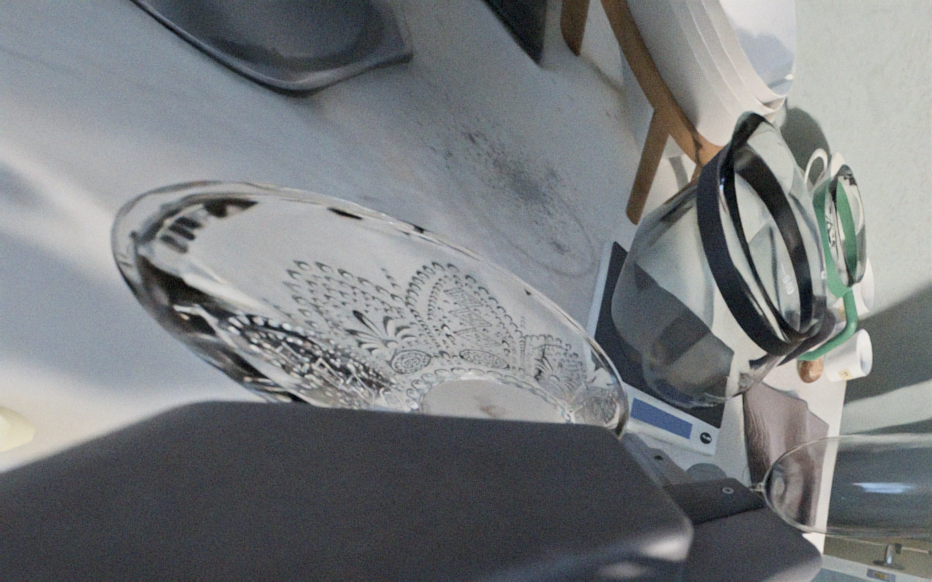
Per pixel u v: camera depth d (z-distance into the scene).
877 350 0.644
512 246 0.152
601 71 0.183
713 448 0.243
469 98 0.142
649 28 0.131
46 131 0.089
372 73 0.123
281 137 0.109
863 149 0.326
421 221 0.130
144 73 0.097
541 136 0.161
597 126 0.181
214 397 0.101
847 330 0.278
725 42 0.128
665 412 0.203
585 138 0.176
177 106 0.099
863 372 0.451
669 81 0.143
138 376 0.094
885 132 0.313
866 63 0.276
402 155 0.127
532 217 0.158
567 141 0.170
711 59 0.130
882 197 0.364
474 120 0.143
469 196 0.141
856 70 0.280
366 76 0.122
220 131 0.103
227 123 0.104
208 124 0.102
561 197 0.167
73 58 0.091
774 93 0.158
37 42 0.089
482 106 0.145
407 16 0.130
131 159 0.095
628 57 0.139
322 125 0.115
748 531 0.055
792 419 0.363
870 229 0.399
